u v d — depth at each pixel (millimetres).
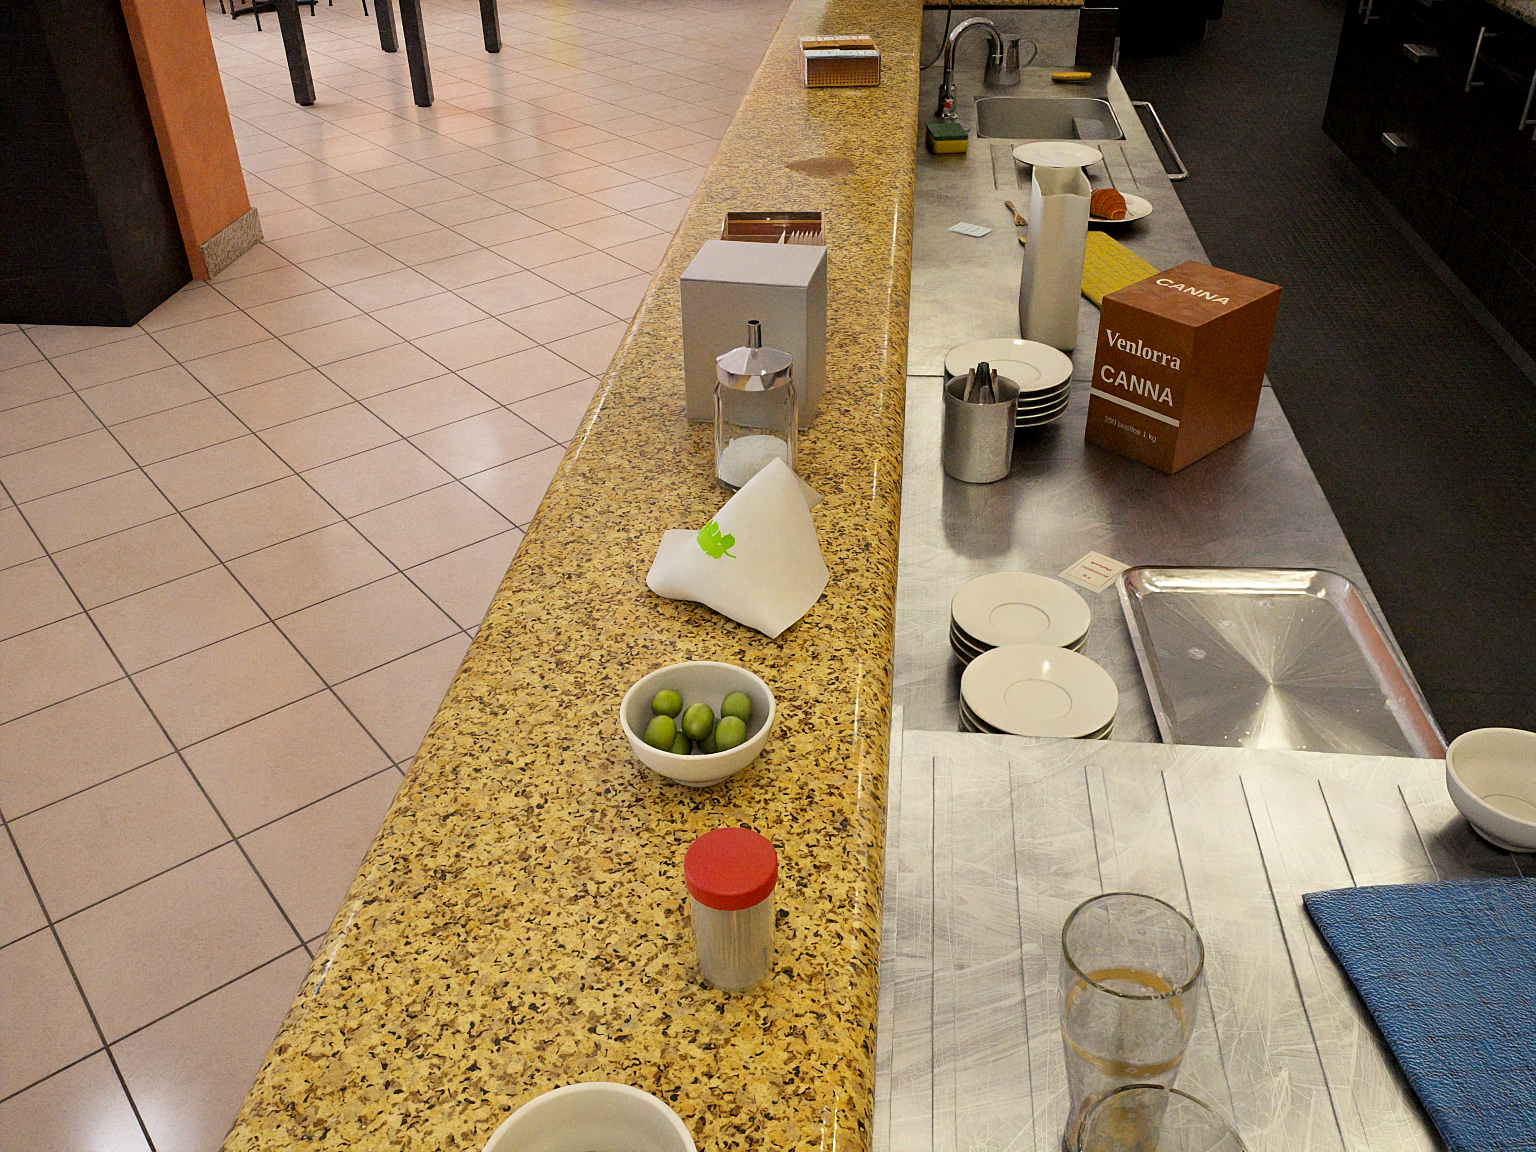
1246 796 851
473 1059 626
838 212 1672
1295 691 1097
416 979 667
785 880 719
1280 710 1077
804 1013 645
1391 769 874
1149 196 2217
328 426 3639
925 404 1569
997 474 1404
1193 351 1337
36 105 3889
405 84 7021
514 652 898
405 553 3080
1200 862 804
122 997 2019
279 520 3216
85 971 2063
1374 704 1081
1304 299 3926
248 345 4120
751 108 2117
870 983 672
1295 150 5228
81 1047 1944
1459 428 3217
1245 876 796
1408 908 763
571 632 916
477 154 5875
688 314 1130
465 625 2832
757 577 912
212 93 4590
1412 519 2864
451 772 797
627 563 990
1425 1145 646
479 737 824
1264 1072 682
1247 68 6409
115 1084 1891
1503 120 3527
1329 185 4844
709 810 766
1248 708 1080
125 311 4228
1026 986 728
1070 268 1633
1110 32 2986
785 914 699
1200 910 771
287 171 5702
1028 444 1479
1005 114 2813
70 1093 1879
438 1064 624
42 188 4029
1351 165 4919
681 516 1046
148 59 4212
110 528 3197
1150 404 1399
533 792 781
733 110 6449
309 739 2523
